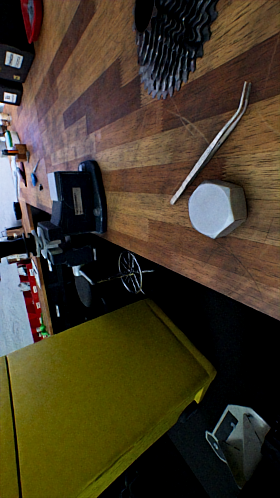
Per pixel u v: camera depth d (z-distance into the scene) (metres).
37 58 0.690
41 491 0.915
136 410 1.181
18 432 1.059
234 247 0.237
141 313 1.785
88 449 1.029
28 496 0.902
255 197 0.207
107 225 0.504
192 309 1.540
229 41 0.201
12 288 2.459
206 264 0.276
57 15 0.500
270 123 0.185
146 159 0.335
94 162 0.482
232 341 1.295
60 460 0.991
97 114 0.438
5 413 1.116
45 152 0.857
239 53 0.196
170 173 0.298
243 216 0.213
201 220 0.234
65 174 0.453
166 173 0.304
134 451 1.314
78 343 1.488
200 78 0.231
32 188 1.293
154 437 1.449
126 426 1.116
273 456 1.003
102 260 2.280
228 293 0.256
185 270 0.312
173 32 0.226
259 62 0.184
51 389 1.226
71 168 0.636
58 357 1.388
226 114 0.215
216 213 0.216
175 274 1.623
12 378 1.256
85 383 1.271
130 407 1.190
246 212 0.216
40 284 1.972
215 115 0.225
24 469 0.961
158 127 0.299
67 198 0.468
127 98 0.345
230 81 0.206
